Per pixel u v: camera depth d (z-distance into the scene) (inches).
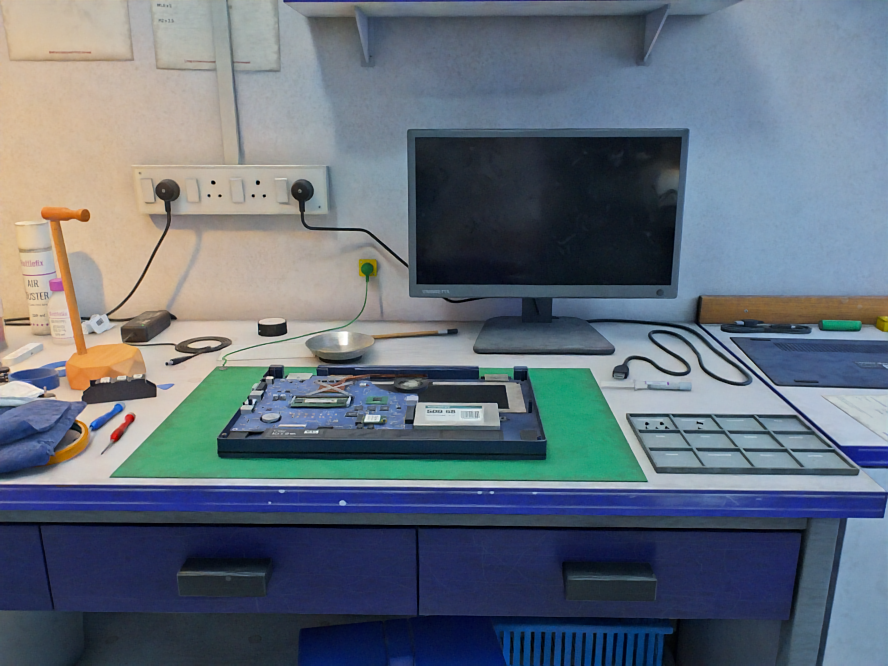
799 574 32.76
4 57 49.98
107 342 49.31
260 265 53.62
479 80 49.70
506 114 50.28
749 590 32.93
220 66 49.34
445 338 50.03
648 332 51.31
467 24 48.74
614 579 31.43
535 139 45.49
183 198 51.05
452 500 30.12
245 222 52.76
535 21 48.59
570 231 46.73
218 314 54.74
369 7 44.42
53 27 49.33
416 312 54.36
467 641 39.91
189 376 42.83
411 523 32.41
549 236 46.84
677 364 44.71
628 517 32.09
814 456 32.35
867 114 49.78
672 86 49.54
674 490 29.77
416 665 38.29
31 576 33.55
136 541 32.92
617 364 44.73
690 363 44.89
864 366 43.88
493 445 31.98
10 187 52.44
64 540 32.99
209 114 50.72
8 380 41.67
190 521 32.62
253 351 47.10
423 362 45.17
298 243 53.10
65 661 52.73
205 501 30.38
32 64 50.07
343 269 53.57
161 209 51.29
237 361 45.43
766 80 49.31
